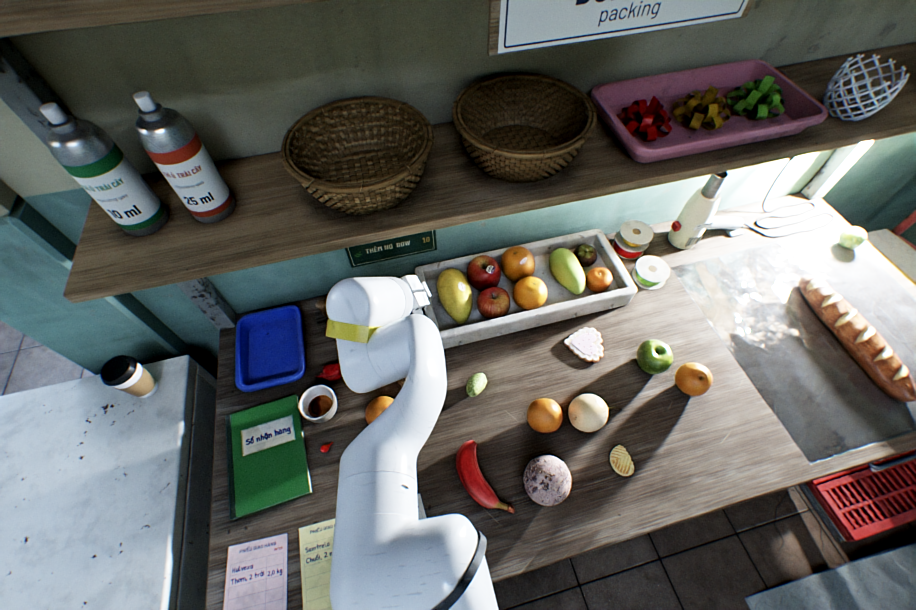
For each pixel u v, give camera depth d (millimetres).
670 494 828
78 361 985
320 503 825
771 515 1566
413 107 681
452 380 964
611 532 793
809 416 910
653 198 1134
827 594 1413
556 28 466
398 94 730
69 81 595
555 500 774
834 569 1445
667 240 1187
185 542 830
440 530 392
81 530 799
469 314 1001
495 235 1090
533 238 1139
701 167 717
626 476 847
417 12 637
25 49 556
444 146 753
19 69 546
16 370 1917
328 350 1008
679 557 1495
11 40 546
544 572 1474
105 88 612
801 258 1147
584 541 785
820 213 1230
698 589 1443
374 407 862
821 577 1438
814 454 867
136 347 998
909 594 1392
